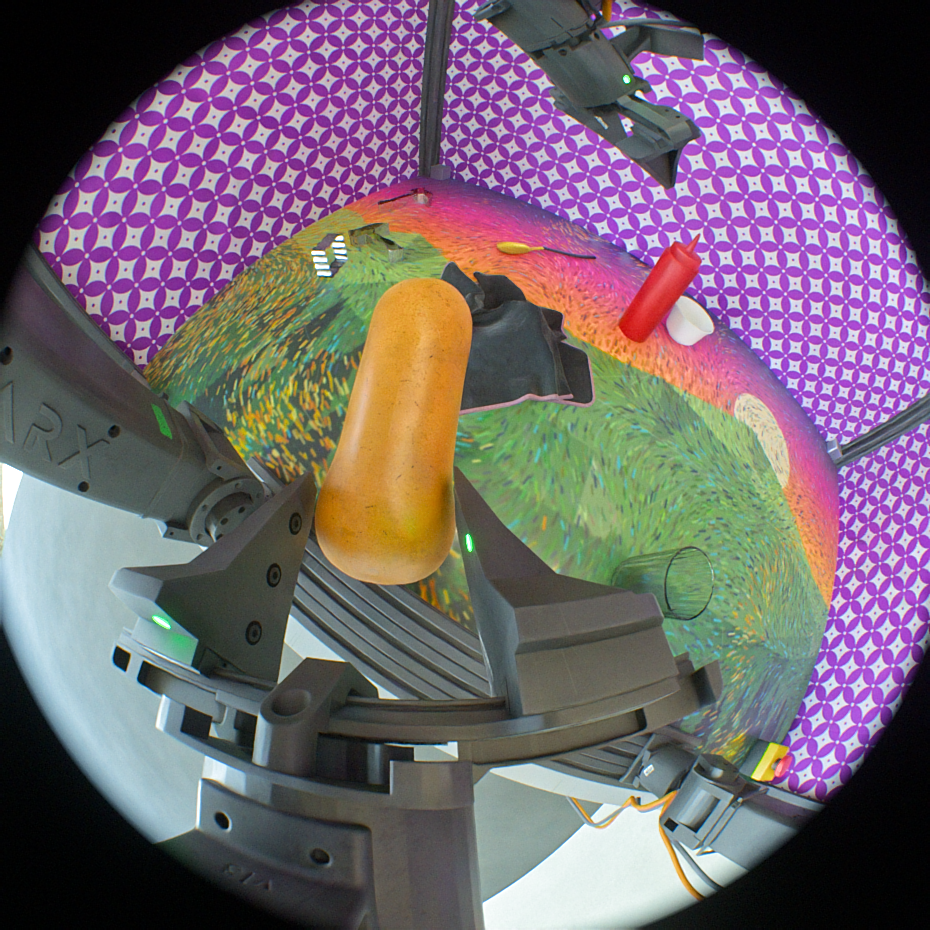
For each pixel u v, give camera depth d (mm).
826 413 421
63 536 751
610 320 440
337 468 109
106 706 486
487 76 296
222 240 334
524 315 351
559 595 51
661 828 101
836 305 255
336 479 106
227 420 321
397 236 468
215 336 363
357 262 433
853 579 272
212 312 380
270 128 229
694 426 390
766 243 303
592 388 383
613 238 537
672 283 309
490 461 337
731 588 312
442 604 284
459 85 335
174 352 348
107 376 63
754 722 234
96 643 627
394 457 105
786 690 250
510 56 232
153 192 156
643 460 359
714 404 413
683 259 274
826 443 458
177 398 322
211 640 53
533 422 359
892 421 234
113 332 237
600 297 459
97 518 871
